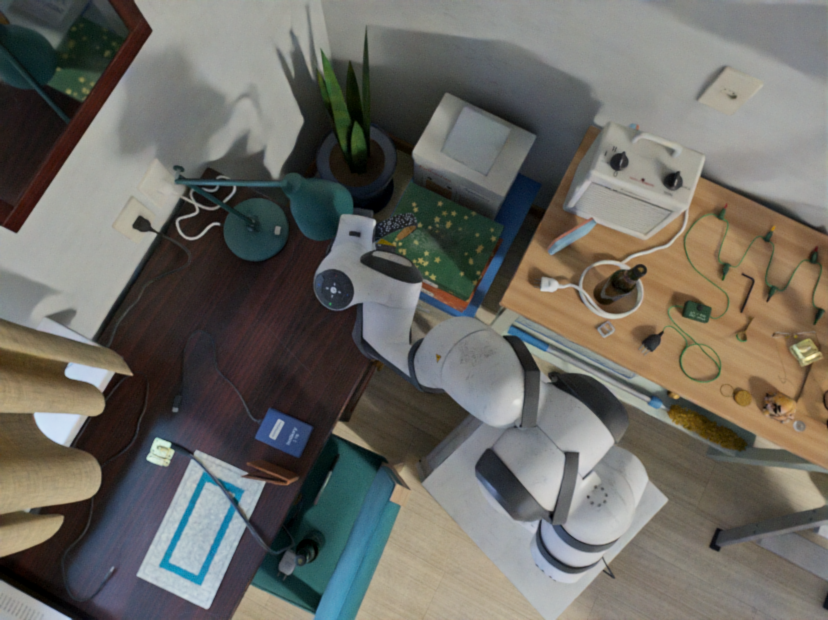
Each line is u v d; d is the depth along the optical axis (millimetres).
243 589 1322
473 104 1790
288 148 1974
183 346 1419
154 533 1343
